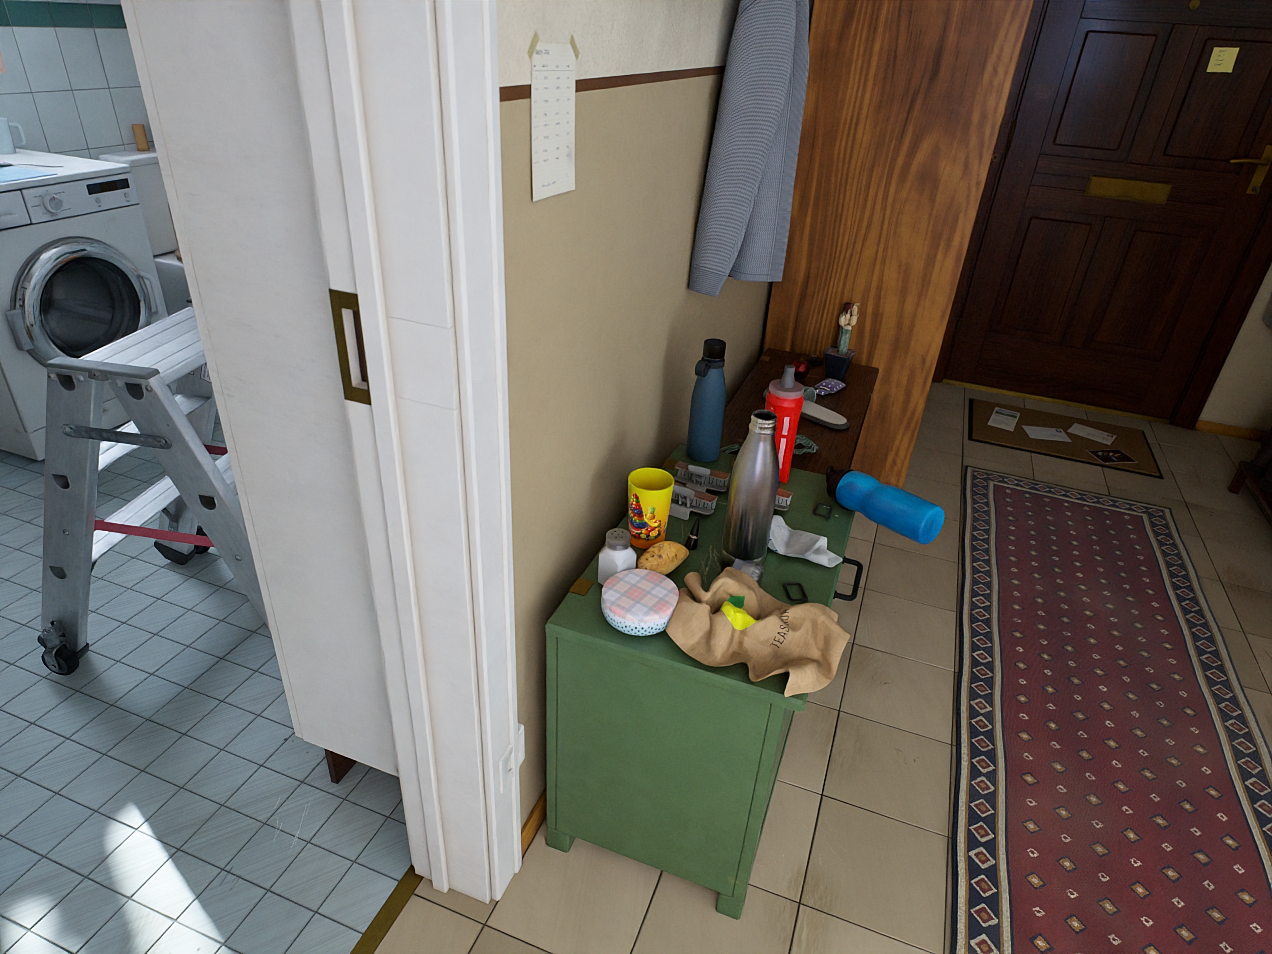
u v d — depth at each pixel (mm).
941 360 3577
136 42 943
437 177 771
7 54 2700
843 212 2401
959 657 2020
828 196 2395
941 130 2210
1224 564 2470
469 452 935
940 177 2265
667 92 1319
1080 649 2070
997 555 2425
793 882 1465
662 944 1353
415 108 746
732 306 2172
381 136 772
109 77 3038
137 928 1325
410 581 1049
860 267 2458
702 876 1371
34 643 1879
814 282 2529
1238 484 2855
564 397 1205
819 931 1388
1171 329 3224
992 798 1641
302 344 1072
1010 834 1573
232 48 900
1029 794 1660
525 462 1126
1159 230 3082
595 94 1064
